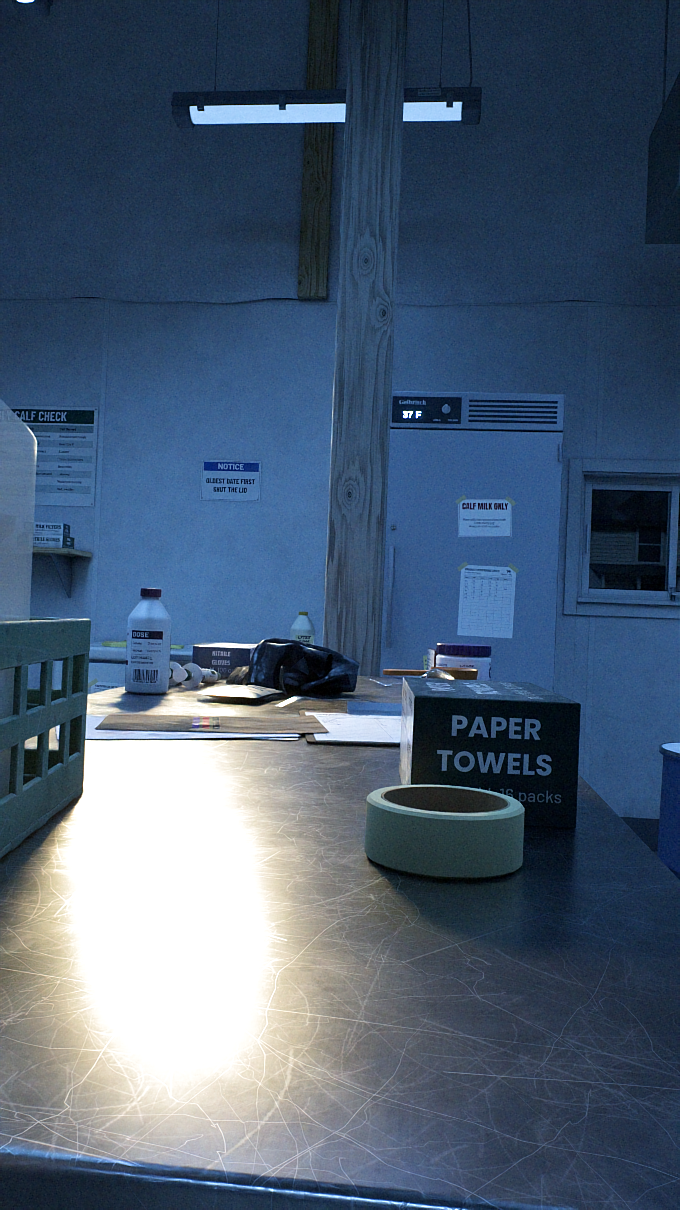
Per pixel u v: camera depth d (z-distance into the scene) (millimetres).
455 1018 333
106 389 4543
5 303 4604
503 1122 266
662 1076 297
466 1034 321
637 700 4254
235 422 4473
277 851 554
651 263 4256
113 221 4487
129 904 445
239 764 860
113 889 467
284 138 4454
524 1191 234
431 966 382
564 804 650
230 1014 329
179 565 4489
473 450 3598
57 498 4553
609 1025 333
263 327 4466
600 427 4291
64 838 564
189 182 4459
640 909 471
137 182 4492
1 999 333
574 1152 252
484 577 3585
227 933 411
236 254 4446
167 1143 248
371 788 769
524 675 3563
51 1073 282
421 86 4392
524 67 4351
